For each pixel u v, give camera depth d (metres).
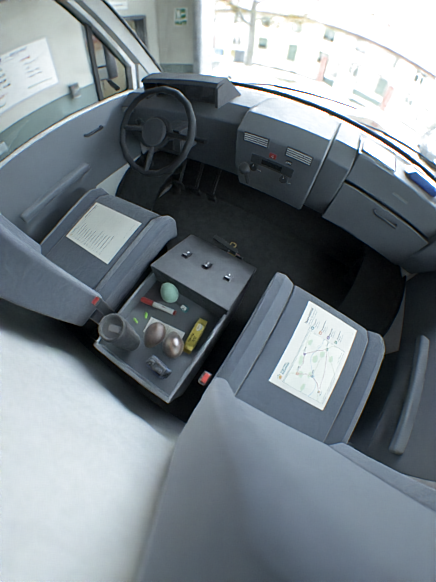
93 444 0.277
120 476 0.237
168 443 0.512
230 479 0.082
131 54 0.648
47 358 0.475
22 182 0.697
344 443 0.486
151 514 0.185
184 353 0.671
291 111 0.670
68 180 0.878
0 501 0.071
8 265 0.311
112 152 1.060
